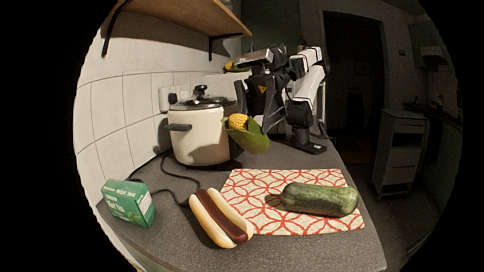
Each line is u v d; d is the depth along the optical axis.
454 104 1.160
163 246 0.211
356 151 2.916
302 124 0.656
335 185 0.403
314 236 0.260
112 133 0.362
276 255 0.225
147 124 0.536
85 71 0.201
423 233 0.775
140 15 0.397
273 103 0.423
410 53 1.916
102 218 0.214
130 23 0.361
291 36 1.666
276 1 1.584
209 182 0.440
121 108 0.401
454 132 0.885
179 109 0.465
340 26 3.489
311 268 0.191
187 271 0.172
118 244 0.241
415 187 1.584
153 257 0.181
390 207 1.409
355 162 2.531
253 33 1.696
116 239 0.249
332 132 4.057
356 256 0.194
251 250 0.236
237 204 0.351
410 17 1.716
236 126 0.354
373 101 3.798
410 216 1.149
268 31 1.677
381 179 1.532
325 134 0.804
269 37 1.691
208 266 0.193
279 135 0.812
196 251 0.220
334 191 0.295
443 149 1.127
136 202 0.230
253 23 1.670
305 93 0.648
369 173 2.165
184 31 0.730
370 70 3.633
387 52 1.981
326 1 1.938
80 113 0.206
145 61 0.503
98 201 0.239
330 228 0.268
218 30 0.882
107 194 0.216
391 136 1.378
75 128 0.174
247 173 0.481
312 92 0.668
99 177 0.279
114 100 0.366
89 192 0.201
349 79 3.761
